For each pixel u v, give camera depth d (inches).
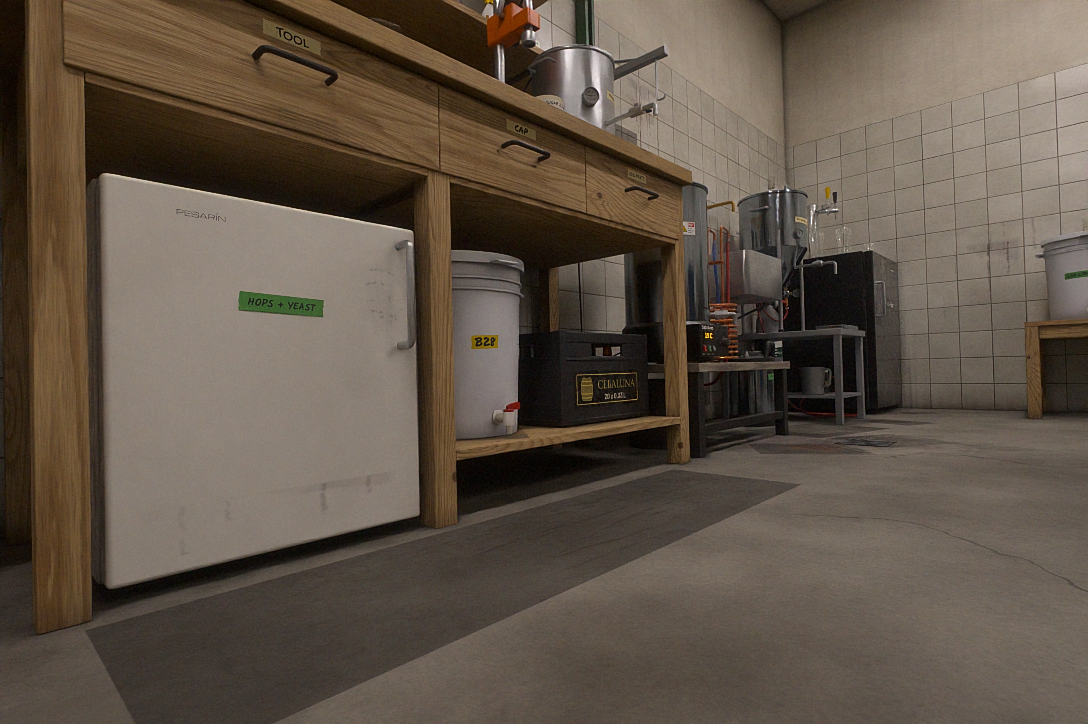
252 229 33.24
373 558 34.94
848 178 145.33
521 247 66.08
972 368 127.97
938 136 132.03
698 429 70.16
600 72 64.44
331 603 28.20
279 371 34.13
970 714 18.08
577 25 91.35
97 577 29.28
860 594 27.65
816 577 29.99
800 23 153.37
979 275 126.96
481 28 66.08
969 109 127.97
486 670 21.49
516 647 23.22
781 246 113.08
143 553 28.98
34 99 25.84
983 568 30.67
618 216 58.02
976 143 127.15
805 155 152.59
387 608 27.42
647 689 19.95
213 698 20.08
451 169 42.70
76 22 26.85
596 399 60.64
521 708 19.01
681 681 20.40
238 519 32.26
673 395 66.75
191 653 23.42
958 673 20.46
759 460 67.21
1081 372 115.61
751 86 141.07
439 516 41.27
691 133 118.05
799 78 153.66
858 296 122.28
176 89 29.76
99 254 28.47
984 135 126.15
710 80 125.23
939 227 132.03
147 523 29.14
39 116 25.95
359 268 38.10
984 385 126.50
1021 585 28.24
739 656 22.05
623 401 64.17
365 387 38.17
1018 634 23.24
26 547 39.19
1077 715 17.89
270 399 33.70
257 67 32.75
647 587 29.21
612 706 19.00
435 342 41.44
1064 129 117.09
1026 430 88.77
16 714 19.41
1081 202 115.42
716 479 56.60
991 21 125.27
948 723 17.66
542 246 65.83
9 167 40.18
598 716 18.47
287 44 34.04
